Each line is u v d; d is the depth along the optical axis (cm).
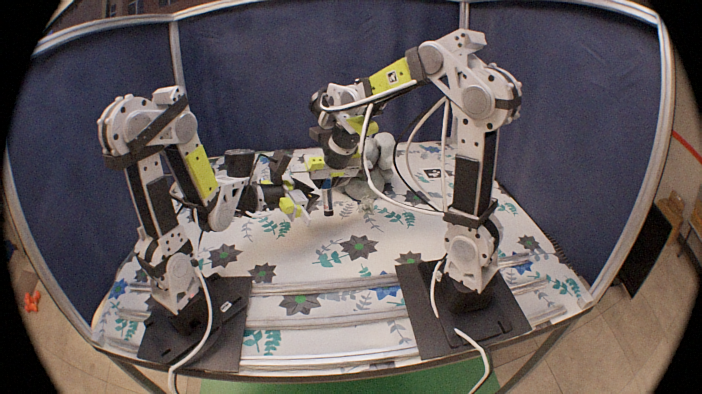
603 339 108.3
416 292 54.3
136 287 53.2
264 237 73.3
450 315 48.0
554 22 51.9
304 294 57.7
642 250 115.5
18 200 19.9
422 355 42.6
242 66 101.2
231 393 86.4
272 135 117.8
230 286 54.3
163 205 35.9
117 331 43.6
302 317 50.5
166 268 37.9
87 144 47.9
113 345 38.9
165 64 85.8
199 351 41.8
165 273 37.8
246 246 70.2
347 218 79.9
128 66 62.9
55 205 35.8
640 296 122.9
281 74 105.0
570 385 92.5
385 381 94.0
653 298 115.4
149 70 76.8
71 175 42.7
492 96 30.6
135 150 29.2
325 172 64.6
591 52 43.3
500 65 83.1
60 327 102.0
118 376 94.4
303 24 95.4
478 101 31.8
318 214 81.7
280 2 88.9
